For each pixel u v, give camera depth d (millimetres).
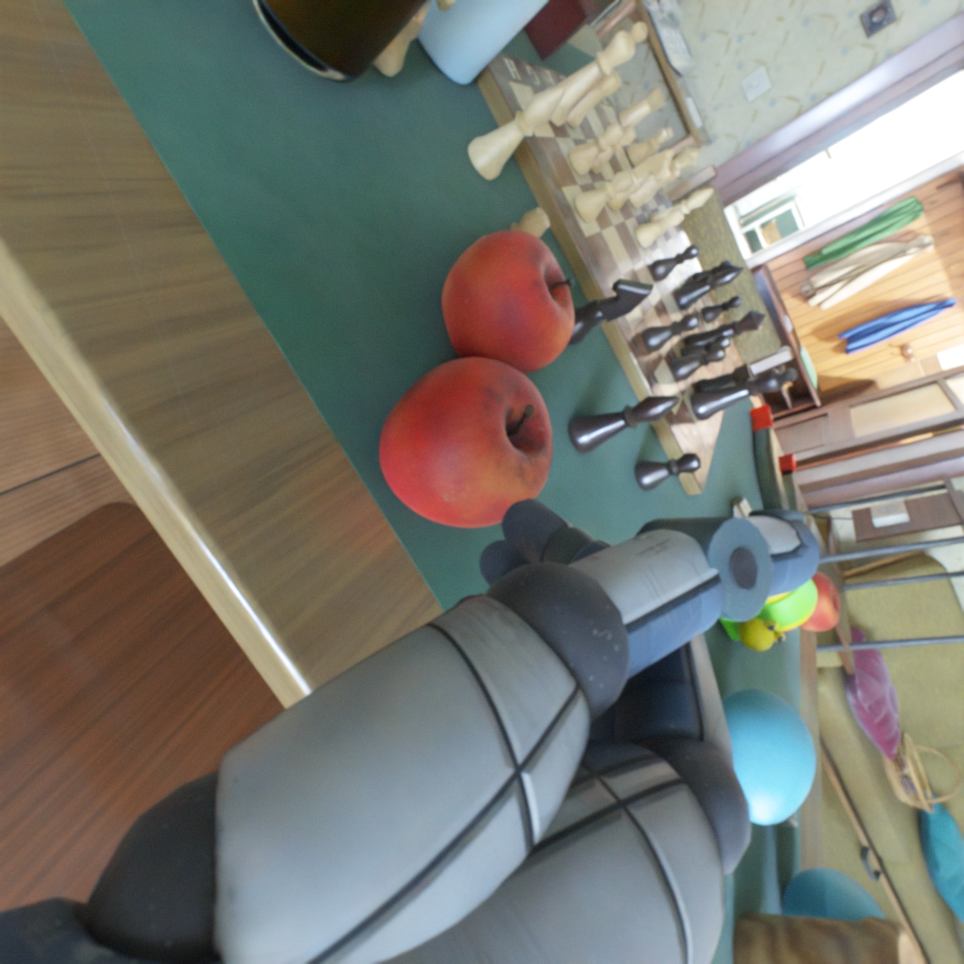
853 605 2151
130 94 167
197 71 190
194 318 162
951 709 2209
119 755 343
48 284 134
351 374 202
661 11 1767
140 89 170
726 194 2152
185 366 155
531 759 52
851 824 2094
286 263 194
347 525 181
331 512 178
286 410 176
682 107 1803
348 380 200
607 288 412
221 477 153
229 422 160
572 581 68
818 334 4553
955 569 2353
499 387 176
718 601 79
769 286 4285
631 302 330
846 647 1660
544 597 66
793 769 292
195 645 396
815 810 455
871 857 2072
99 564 366
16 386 722
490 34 316
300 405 181
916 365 4329
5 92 140
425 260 262
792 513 99
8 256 130
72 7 161
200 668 394
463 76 341
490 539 235
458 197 305
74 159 149
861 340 4306
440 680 55
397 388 219
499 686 55
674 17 1864
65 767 323
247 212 188
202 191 176
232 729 398
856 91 1825
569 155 435
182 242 166
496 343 229
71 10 161
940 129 6723
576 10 470
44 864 304
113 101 163
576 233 396
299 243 202
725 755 73
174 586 397
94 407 139
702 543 82
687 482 441
